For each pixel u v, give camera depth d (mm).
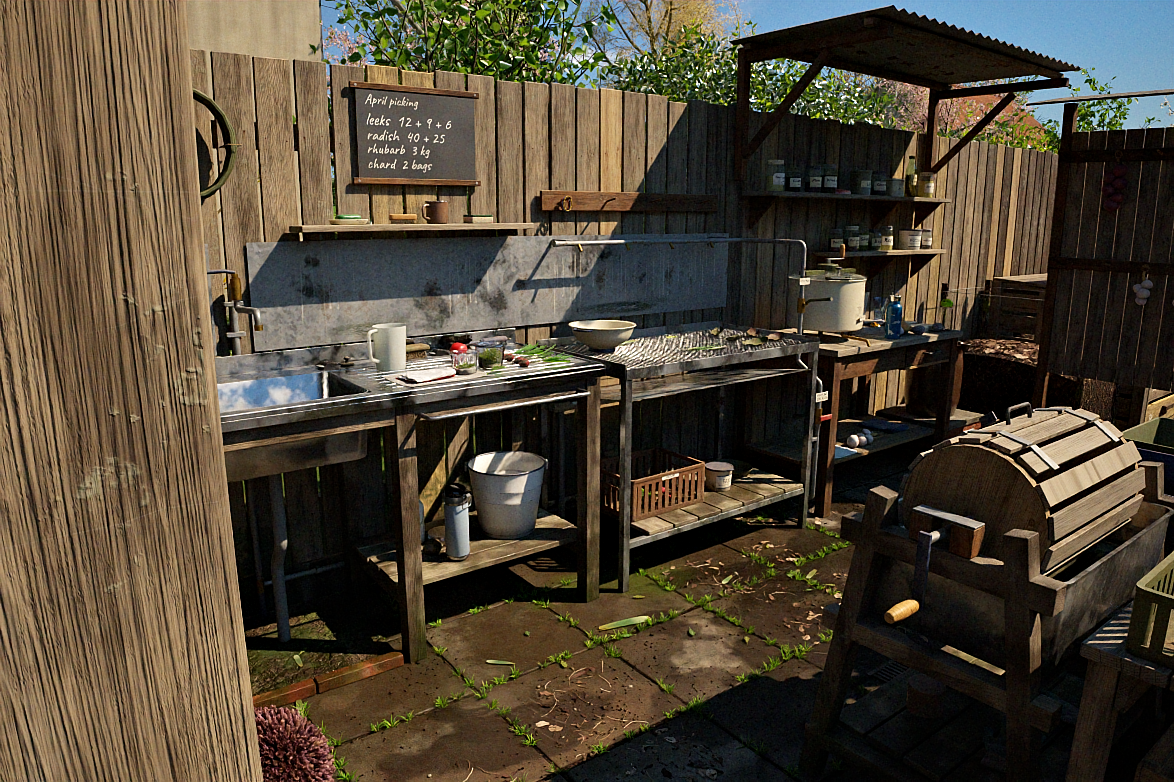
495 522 2800
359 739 2087
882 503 1684
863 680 2356
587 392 2601
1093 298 4034
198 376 241
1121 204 3864
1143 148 3727
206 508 249
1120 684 1255
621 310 3487
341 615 2697
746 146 3671
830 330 3629
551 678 2382
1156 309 3796
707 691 2311
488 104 2941
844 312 3612
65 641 230
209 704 259
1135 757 1953
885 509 1682
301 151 2569
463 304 3018
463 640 2596
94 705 237
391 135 2723
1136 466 1815
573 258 3285
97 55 209
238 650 263
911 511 1766
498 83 2952
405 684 2343
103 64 211
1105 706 1278
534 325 3240
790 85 4978
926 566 1546
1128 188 3827
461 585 2990
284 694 2220
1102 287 3991
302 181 2588
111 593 236
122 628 239
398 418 2288
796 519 3631
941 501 1703
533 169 3108
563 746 2064
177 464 241
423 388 2298
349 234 2715
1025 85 4154
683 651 2531
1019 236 5608
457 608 2811
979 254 5296
